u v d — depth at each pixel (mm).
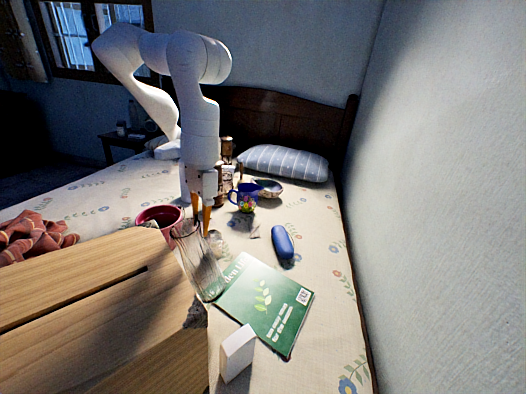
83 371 232
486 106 379
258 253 750
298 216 979
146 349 255
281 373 449
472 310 332
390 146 768
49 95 2138
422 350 421
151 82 1809
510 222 300
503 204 315
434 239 448
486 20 418
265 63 1527
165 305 304
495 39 387
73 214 858
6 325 265
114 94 1944
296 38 1419
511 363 266
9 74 1992
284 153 1393
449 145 456
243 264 693
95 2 1657
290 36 1423
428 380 392
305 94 1543
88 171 2292
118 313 289
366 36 1323
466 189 388
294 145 1665
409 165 608
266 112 1603
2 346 245
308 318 560
